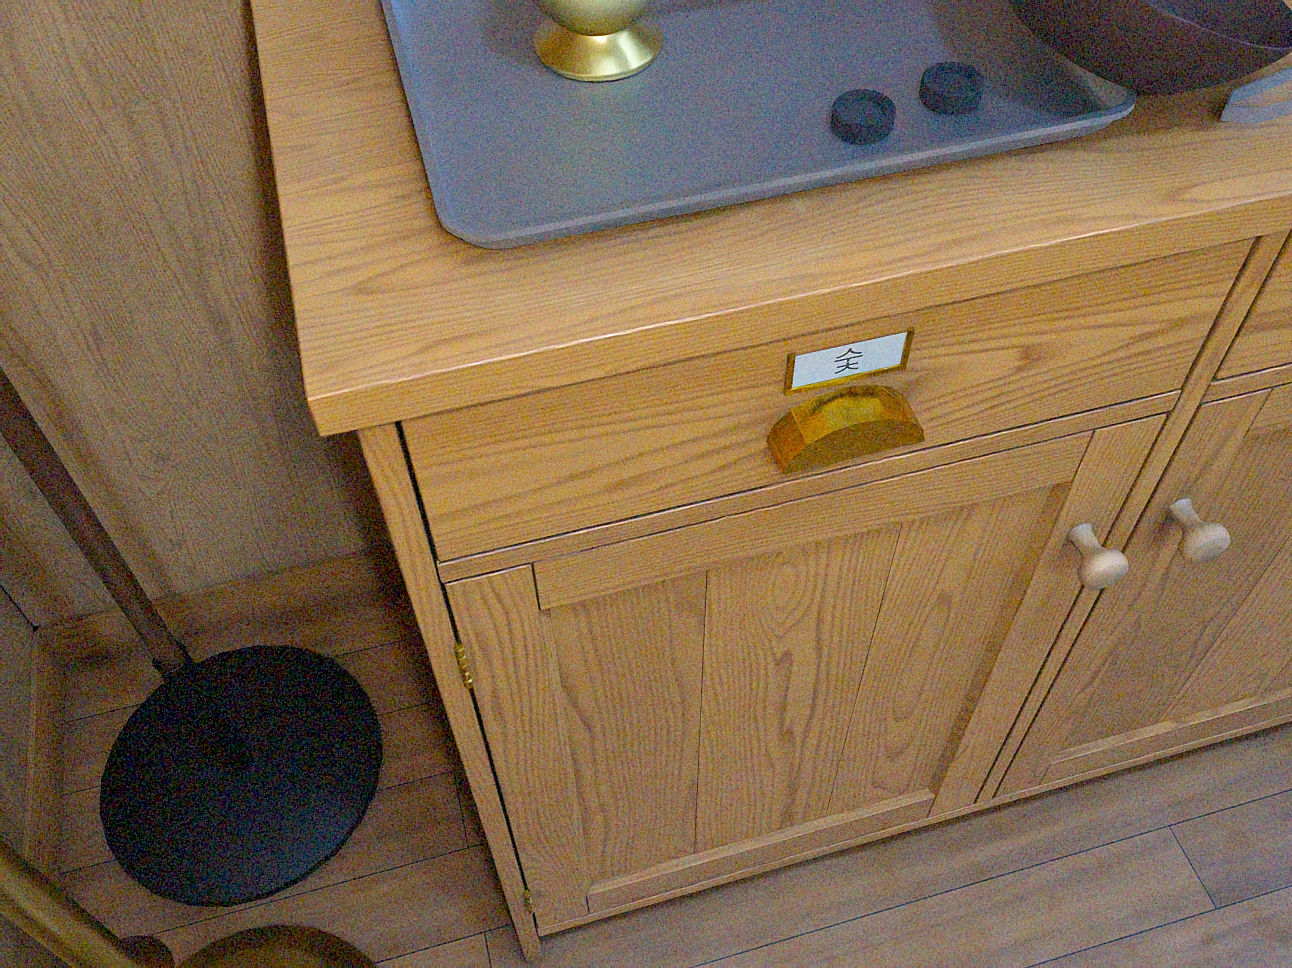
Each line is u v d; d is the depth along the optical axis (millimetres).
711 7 705
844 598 845
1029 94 646
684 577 765
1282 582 1039
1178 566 956
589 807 1003
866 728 1036
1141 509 845
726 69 665
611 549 703
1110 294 646
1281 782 1351
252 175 1030
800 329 574
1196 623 1057
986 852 1306
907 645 932
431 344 540
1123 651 1061
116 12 894
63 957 804
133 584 1063
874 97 627
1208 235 605
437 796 1356
